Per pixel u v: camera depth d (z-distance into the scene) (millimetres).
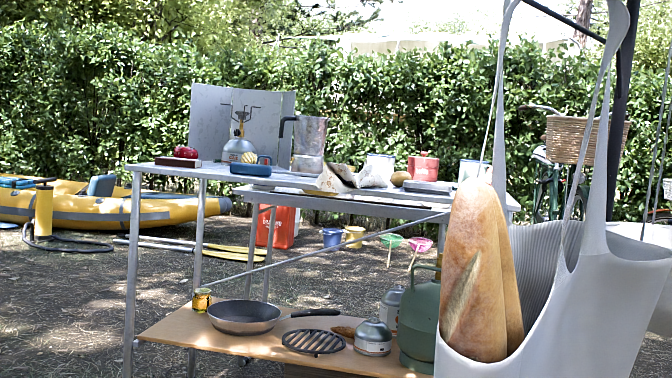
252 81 5496
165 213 4392
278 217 4417
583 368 738
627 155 4824
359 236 4671
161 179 6129
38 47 6064
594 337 720
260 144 1979
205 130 1916
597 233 681
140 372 2165
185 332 1714
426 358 1549
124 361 1645
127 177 5669
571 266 758
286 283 3524
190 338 1671
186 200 4473
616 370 734
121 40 5724
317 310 1780
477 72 5132
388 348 1672
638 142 5314
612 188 1045
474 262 518
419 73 5002
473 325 536
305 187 1496
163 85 5855
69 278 3249
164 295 3090
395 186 1592
